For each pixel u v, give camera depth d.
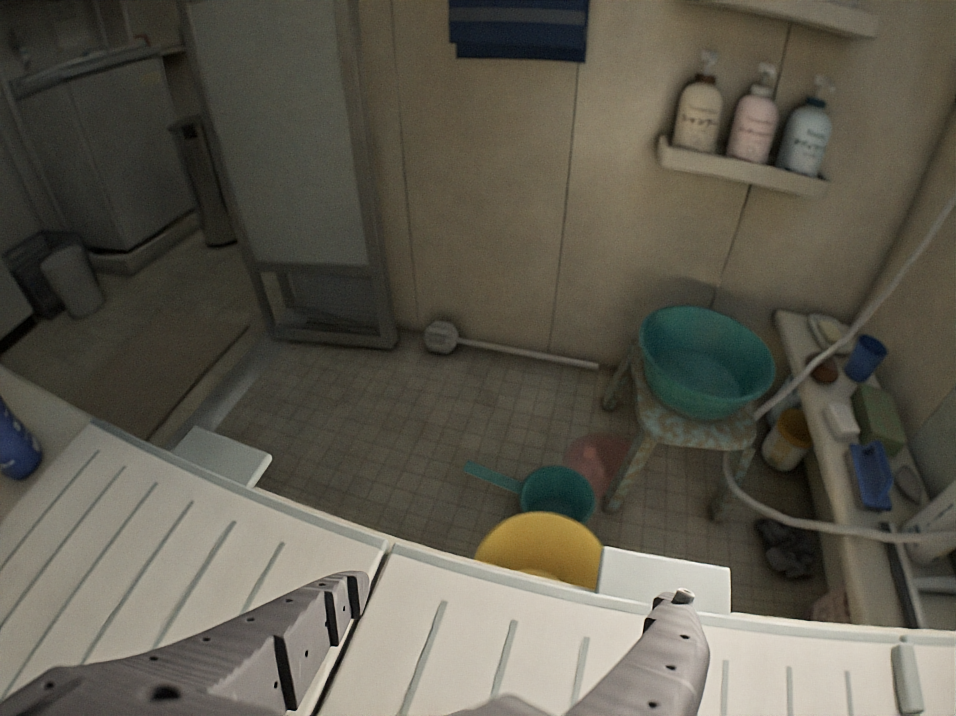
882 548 0.494
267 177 1.005
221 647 0.058
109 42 1.751
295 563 0.291
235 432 1.092
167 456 0.359
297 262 1.160
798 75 0.643
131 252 1.778
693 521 0.875
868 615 0.427
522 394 1.182
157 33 2.010
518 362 1.277
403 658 0.243
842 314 0.906
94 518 0.305
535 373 1.241
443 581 0.283
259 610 0.073
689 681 0.051
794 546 0.784
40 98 1.297
